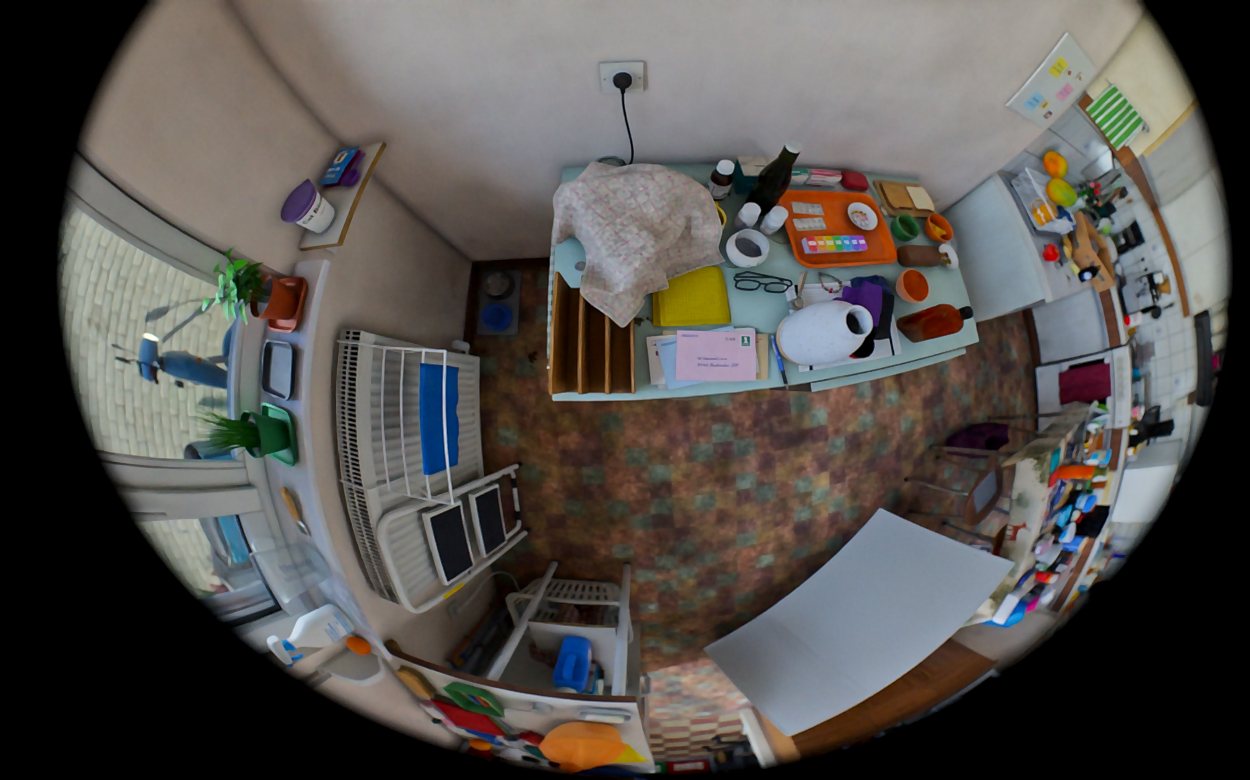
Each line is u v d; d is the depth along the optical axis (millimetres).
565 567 929
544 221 1133
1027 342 1325
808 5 371
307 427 346
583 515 1059
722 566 939
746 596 842
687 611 810
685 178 640
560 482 1122
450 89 527
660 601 846
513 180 879
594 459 1172
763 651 463
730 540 1003
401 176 776
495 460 1145
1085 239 548
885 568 601
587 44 476
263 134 325
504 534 829
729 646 557
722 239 760
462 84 522
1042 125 453
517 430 1210
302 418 344
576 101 619
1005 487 894
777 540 989
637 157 825
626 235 592
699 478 1141
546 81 555
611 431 1225
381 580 309
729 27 443
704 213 666
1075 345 868
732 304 696
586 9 400
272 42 223
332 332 577
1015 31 232
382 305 796
